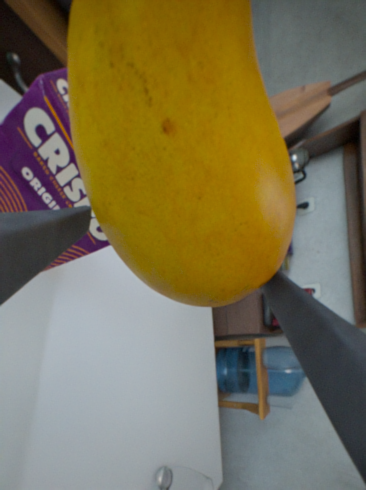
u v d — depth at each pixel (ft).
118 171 0.237
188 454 2.675
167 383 2.436
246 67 0.206
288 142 4.523
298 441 4.633
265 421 4.976
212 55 0.191
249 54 0.208
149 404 2.182
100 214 0.289
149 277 0.327
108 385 1.807
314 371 0.230
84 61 0.206
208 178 0.226
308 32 4.697
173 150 0.215
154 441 2.204
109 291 1.882
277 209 0.257
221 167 0.222
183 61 0.189
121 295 1.987
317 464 4.460
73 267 1.631
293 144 4.767
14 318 1.304
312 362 0.236
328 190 4.427
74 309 1.614
